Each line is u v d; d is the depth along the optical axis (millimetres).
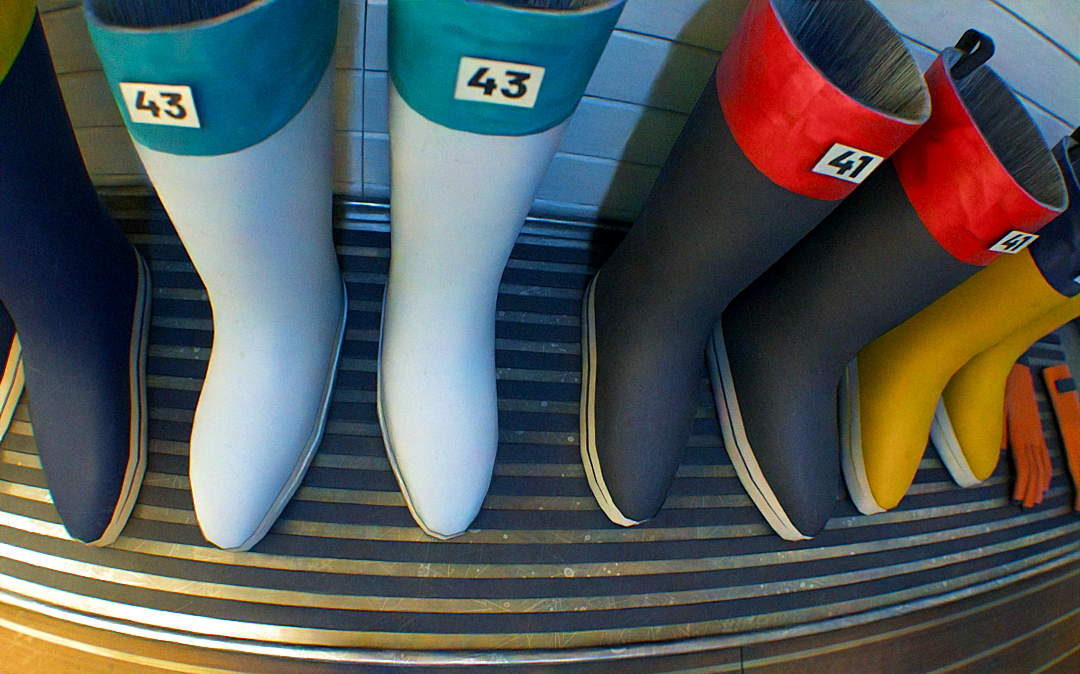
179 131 232
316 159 325
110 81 211
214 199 280
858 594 585
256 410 439
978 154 304
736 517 590
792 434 544
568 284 650
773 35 290
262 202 296
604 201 639
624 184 613
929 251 367
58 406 398
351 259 605
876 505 588
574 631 517
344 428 543
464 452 482
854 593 584
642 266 495
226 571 466
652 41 448
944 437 664
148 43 184
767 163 331
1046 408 770
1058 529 692
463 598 506
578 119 528
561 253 663
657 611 537
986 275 473
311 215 356
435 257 394
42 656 406
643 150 567
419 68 258
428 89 266
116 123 472
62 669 408
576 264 665
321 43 258
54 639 418
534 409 591
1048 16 362
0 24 203
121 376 449
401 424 481
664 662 553
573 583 531
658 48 454
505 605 514
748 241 389
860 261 424
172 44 188
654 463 518
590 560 543
